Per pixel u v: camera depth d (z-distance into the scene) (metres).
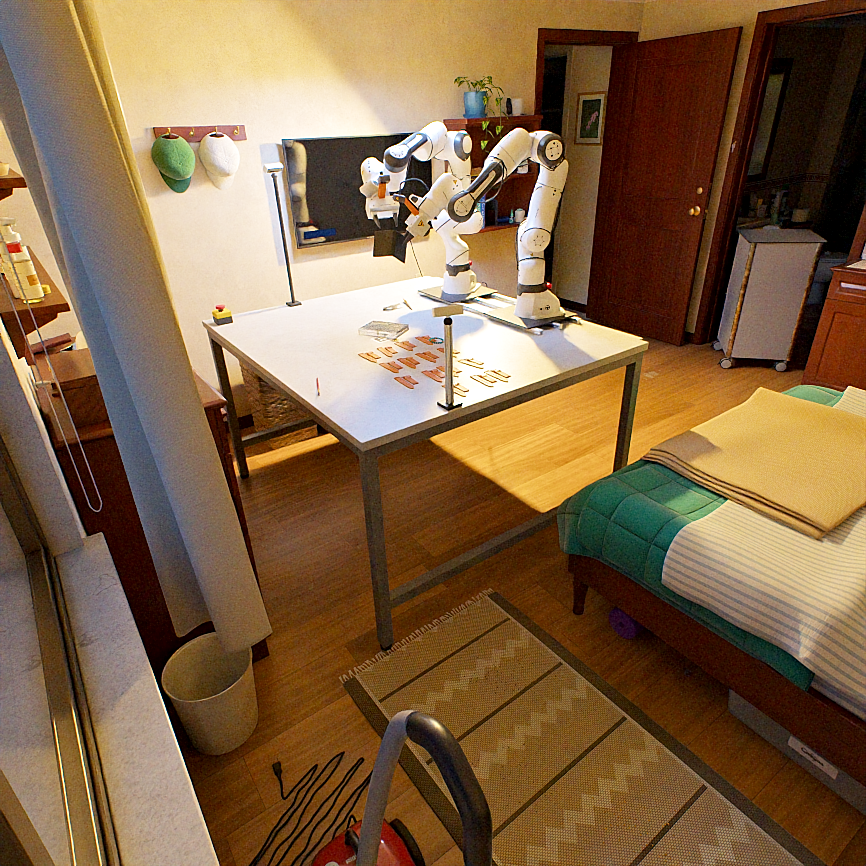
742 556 1.623
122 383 1.020
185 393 0.953
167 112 2.881
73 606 1.007
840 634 1.424
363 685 1.993
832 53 5.167
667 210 4.438
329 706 1.935
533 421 3.655
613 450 3.313
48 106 0.735
